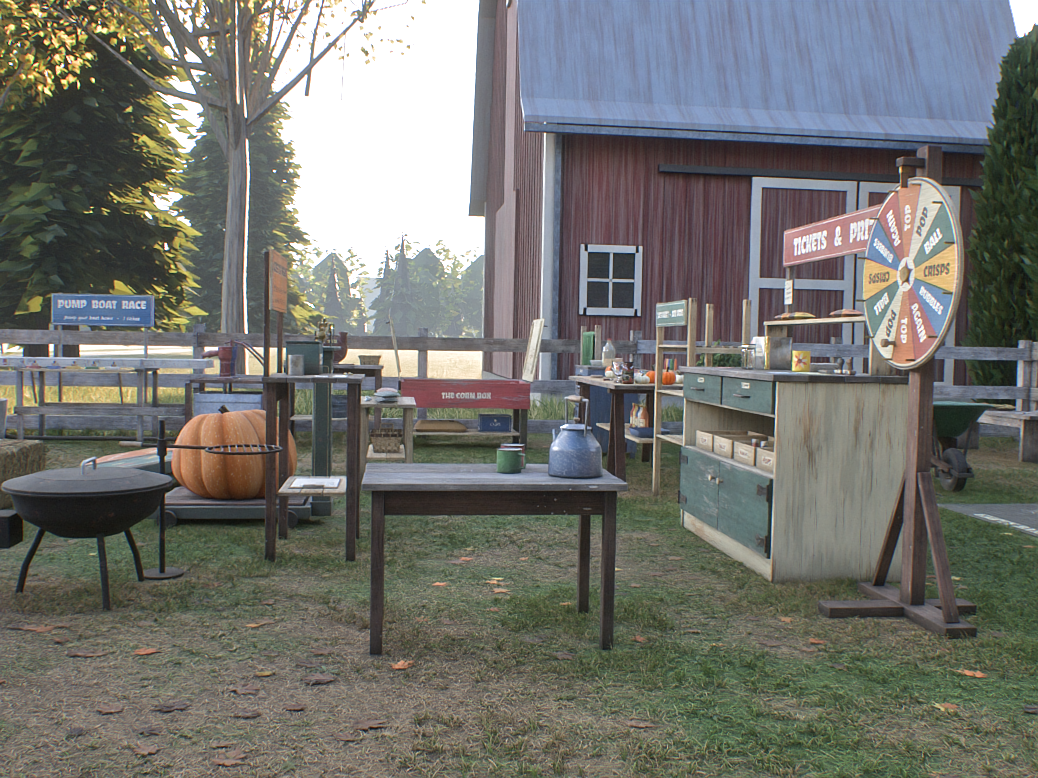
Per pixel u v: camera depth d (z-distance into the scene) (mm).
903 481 3841
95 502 3579
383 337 10190
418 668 3048
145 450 7497
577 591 3719
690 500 5355
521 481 3238
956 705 2796
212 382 9015
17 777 2233
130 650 3171
